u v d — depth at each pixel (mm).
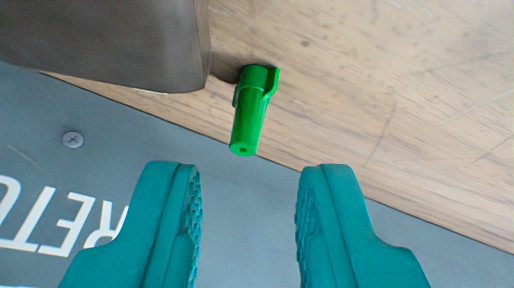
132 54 79
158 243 57
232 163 173
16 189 127
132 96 153
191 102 151
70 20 74
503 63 113
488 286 224
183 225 64
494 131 141
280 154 179
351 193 68
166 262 54
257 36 114
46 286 121
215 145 172
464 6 98
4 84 140
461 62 114
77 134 143
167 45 77
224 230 156
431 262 211
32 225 124
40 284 120
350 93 131
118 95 154
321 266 55
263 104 119
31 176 131
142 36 74
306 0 101
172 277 53
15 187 127
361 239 59
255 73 122
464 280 217
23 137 135
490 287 225
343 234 60
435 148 155
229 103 147
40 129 139
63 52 82
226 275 149
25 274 120
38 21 75
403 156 164
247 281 152
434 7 99
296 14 105
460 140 148
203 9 82
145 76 85
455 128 142
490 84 120
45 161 135
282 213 175
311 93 134
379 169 178
